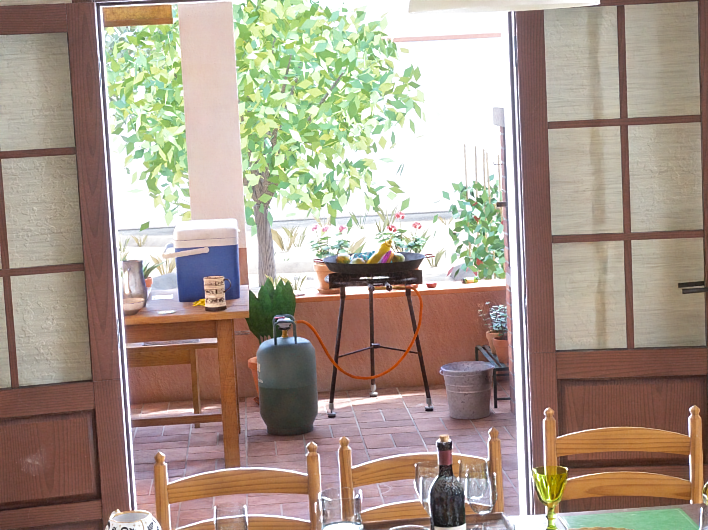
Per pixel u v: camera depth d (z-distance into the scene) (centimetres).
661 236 517.6
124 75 1338.4
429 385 907.8
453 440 773.2
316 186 1312.2
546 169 517.7
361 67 1339.7
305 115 1317.8
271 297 885.7
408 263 826.2
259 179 1343.6
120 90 1269.5
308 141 1322.2
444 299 903.8
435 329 905.5
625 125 514.2
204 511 669.8
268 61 1368.2
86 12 501.4
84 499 519.8
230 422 735.7
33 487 513.8
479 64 1939.8
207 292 727.4
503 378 912.0
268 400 798.5
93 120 505.5
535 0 294.6
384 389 903.0
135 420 770.2
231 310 728.1
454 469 397.2
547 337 524.8
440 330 905.8
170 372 896.8
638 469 527.5
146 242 1743.1
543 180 518.2
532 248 521.4
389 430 801.1
